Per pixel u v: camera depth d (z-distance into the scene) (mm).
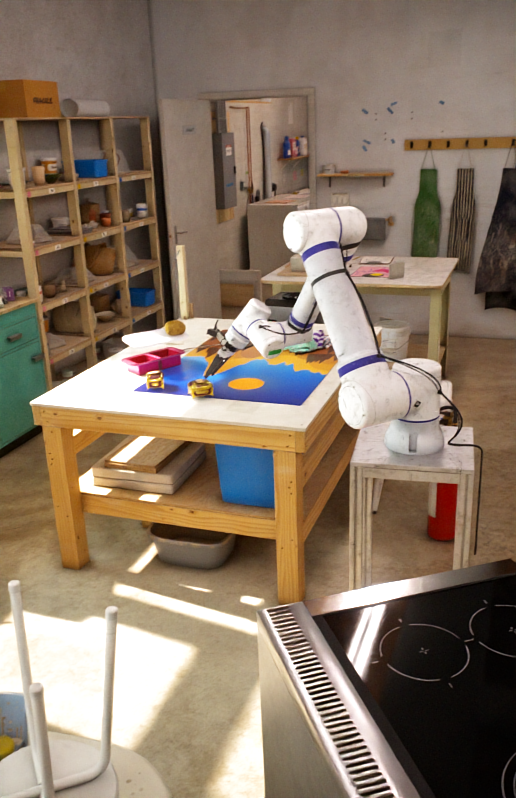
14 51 5155
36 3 5333
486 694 1339
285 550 3057
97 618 3112
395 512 3863
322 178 6821
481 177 6392
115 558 3543
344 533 3685
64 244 5127
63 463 3278
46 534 3776
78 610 3169
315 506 3264
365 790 1153
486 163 6344
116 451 3512
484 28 6022
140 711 2607
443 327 5734
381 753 1219
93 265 5812
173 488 3353
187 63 6868
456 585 1650
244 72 6733
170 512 3292
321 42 6445
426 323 6955
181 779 2329
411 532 3671
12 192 4684
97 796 1638
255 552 3550
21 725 1901
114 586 3326
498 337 6788
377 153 6598
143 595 3254
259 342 2959
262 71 6680
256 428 2913
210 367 3116
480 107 6218
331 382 3330
